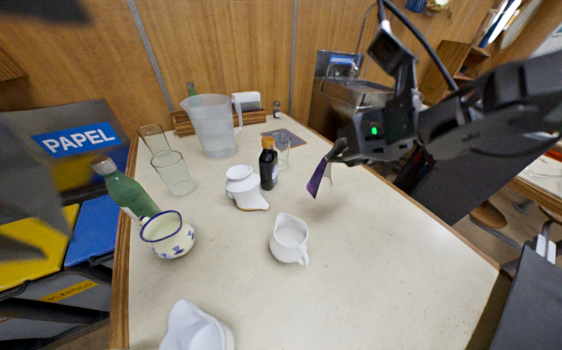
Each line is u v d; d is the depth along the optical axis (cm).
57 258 44.7
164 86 57.6
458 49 107.6
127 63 48.5
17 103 40.9
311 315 25.7
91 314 71.3
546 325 21.2
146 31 45.9
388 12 79.5
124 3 39.9
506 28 141.3
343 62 86.7
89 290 60.0
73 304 60.3
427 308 27.0
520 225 146.3
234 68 65.5
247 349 22.2
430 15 92.2
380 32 14.9
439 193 61.6
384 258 33.4
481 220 86.3
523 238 134.4
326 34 73.5
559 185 62.8
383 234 37.6
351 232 37.5
